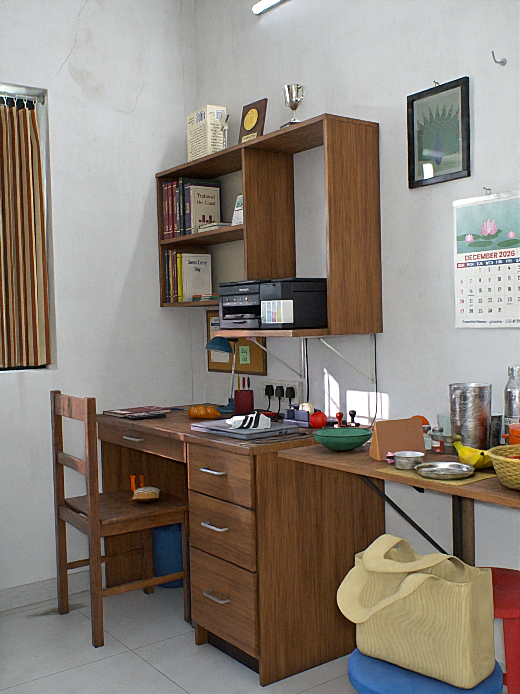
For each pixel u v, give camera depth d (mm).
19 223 3052
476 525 2329
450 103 2330
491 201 2220
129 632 2775
